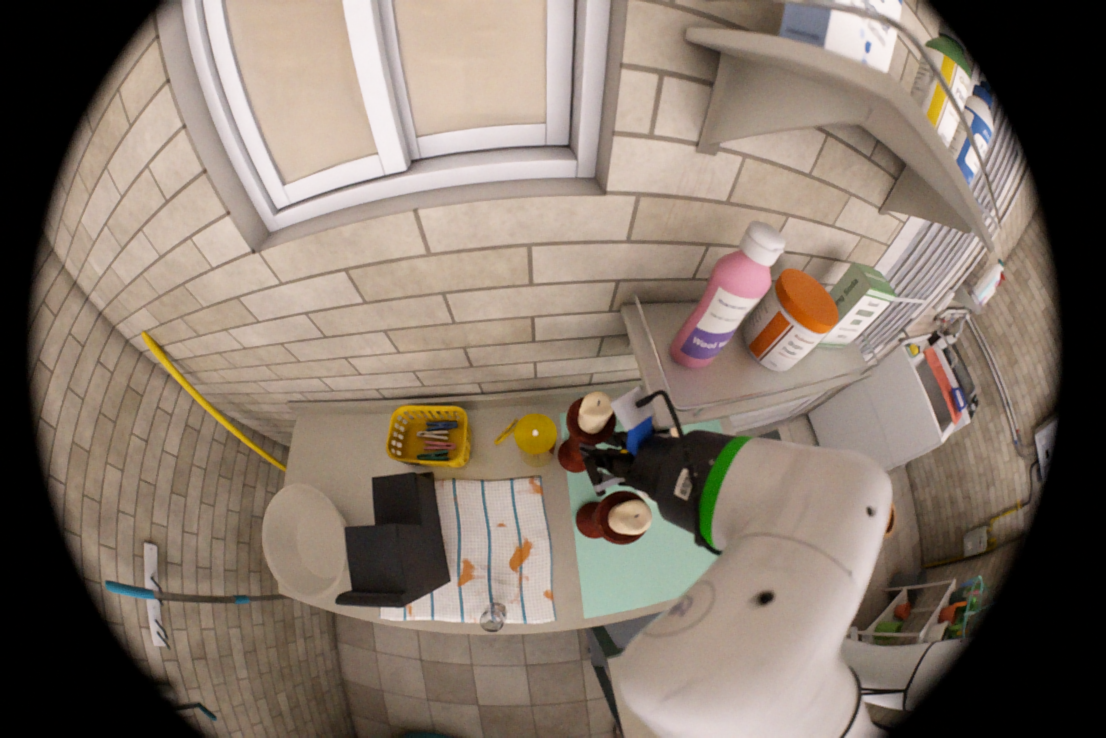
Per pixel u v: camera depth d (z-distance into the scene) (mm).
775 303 304
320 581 386
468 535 496
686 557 460
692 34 123
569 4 159
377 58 161
